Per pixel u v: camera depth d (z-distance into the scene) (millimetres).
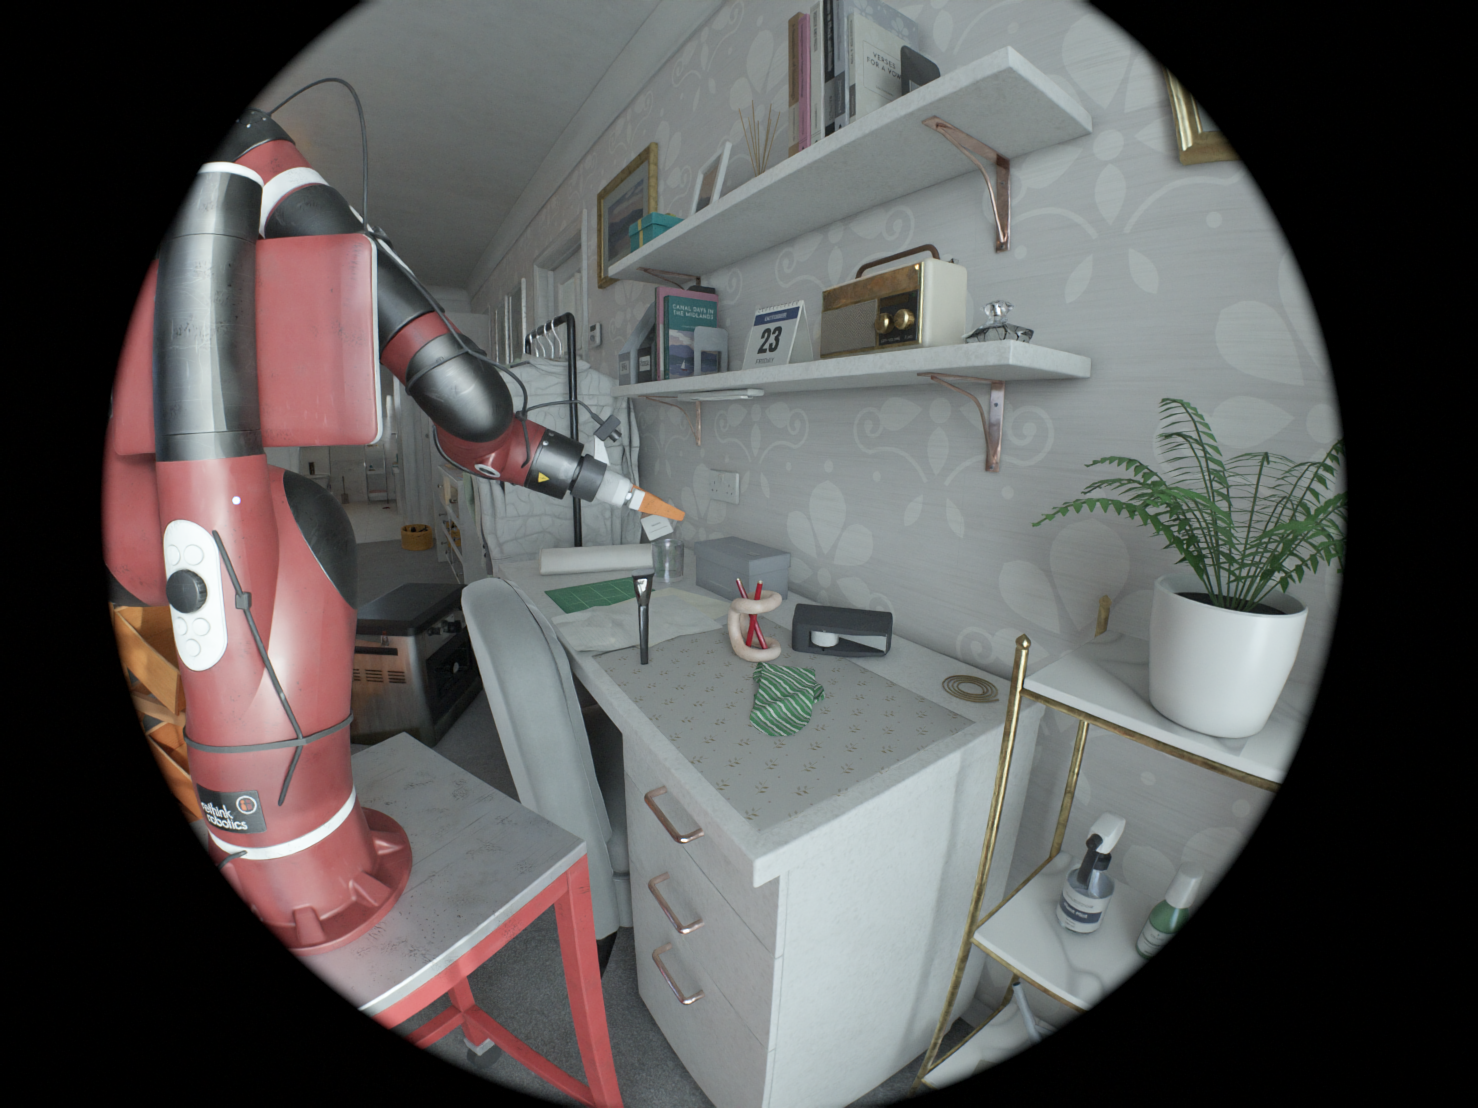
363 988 322
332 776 399
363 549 4616
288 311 366
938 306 729
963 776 660
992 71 544
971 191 812
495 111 1980
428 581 3741
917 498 961
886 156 775
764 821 521
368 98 1769
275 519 401
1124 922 579
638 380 1442
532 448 652
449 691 1956
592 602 1155
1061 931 587
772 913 516
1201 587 496
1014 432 799
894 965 657
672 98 1567
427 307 508
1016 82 555
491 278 4099
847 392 1082
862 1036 656
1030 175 728
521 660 804
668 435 1757
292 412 379
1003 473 820
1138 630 667
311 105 1727
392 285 491
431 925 398
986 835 590
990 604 855
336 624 414
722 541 1284
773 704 729
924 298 724
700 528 1629
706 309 1318
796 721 702
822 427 1150
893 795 571
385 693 1749
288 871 358
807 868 516
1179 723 435
